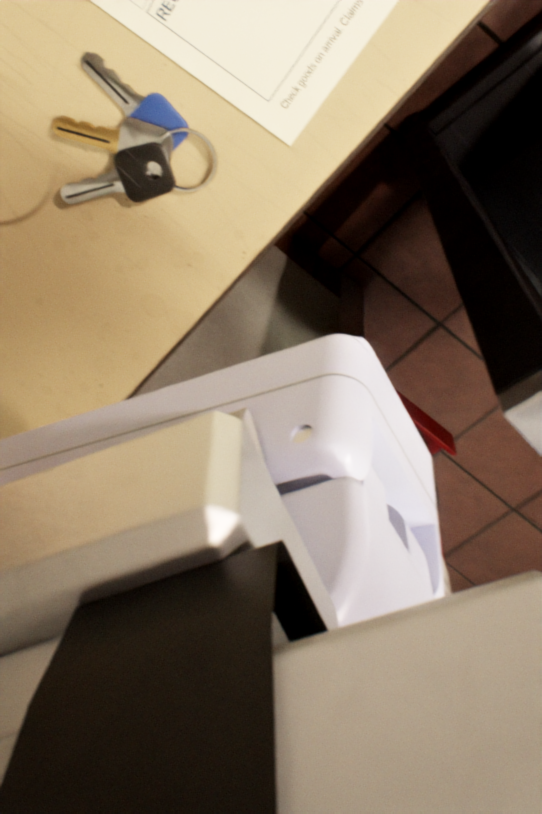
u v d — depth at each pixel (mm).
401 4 204
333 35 210
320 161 228
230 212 242
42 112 239
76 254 260
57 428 107
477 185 820
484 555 1240
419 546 80
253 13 212
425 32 206
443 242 464
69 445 99
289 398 80
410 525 86
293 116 222
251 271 823
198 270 253
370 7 205
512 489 1171
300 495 65
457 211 491
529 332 300
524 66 757
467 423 1132
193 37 218
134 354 274
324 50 212
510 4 867
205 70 222
